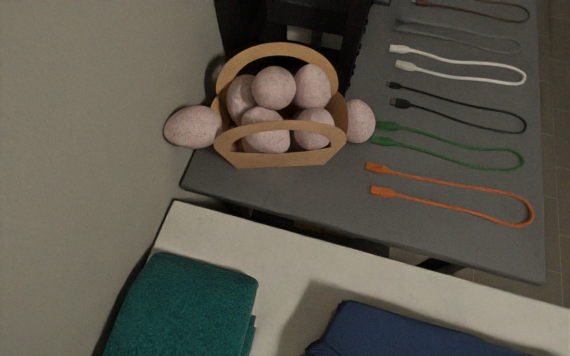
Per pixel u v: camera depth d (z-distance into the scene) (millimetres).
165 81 436
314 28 535
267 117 457
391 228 513
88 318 402
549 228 1324
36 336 324
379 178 547
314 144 472
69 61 280
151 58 393
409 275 484
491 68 638
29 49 243
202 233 513
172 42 429
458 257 493
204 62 537
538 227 511
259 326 458
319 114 450
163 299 427
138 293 433
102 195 368
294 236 509
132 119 387
